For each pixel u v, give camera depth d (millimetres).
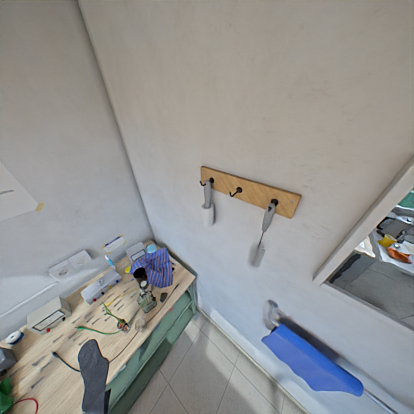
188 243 937
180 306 1132
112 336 724
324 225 374
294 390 968
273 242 503
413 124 226
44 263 748
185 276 999
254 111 353
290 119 317
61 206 724
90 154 746
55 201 699
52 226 723
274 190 396
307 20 242
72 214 773
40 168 623
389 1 194
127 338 720
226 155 459
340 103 262
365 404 594
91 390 582
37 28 505
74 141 680
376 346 442
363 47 222
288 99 304
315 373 547
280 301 628
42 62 536
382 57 216
